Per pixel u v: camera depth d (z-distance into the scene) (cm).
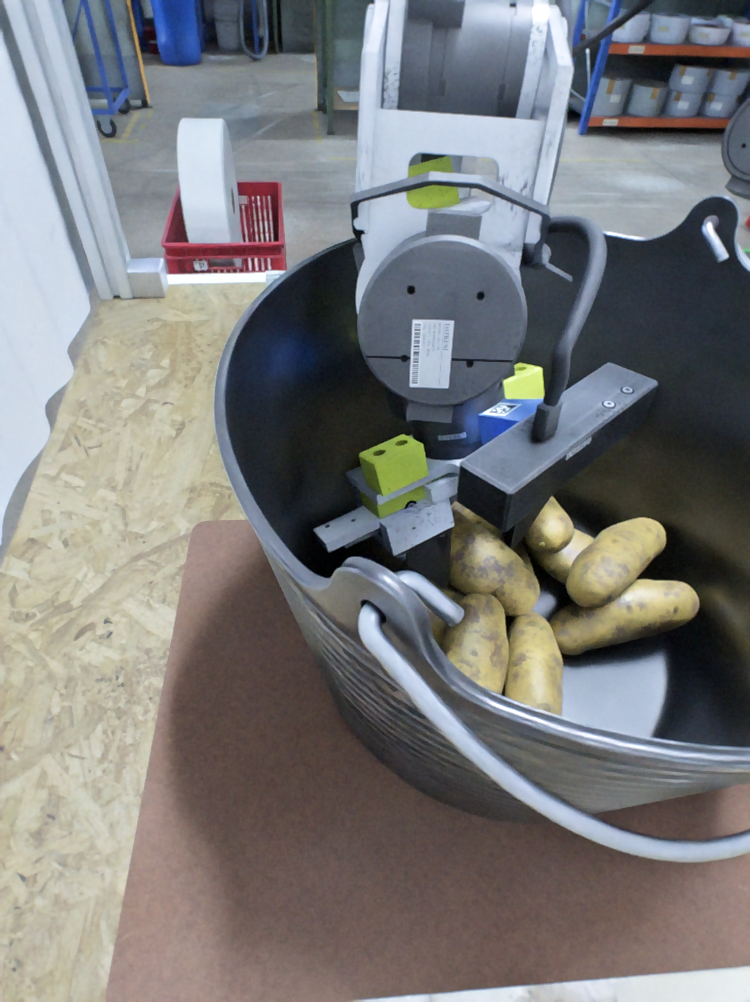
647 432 40.8
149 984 27.7
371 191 22.0
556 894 30.9
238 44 594.3
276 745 35.6
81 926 29.5
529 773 19.7
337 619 16.6
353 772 34.7
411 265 19.9
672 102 436.3
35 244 58.0
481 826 33.0
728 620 35.6
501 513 25.0
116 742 35.7
